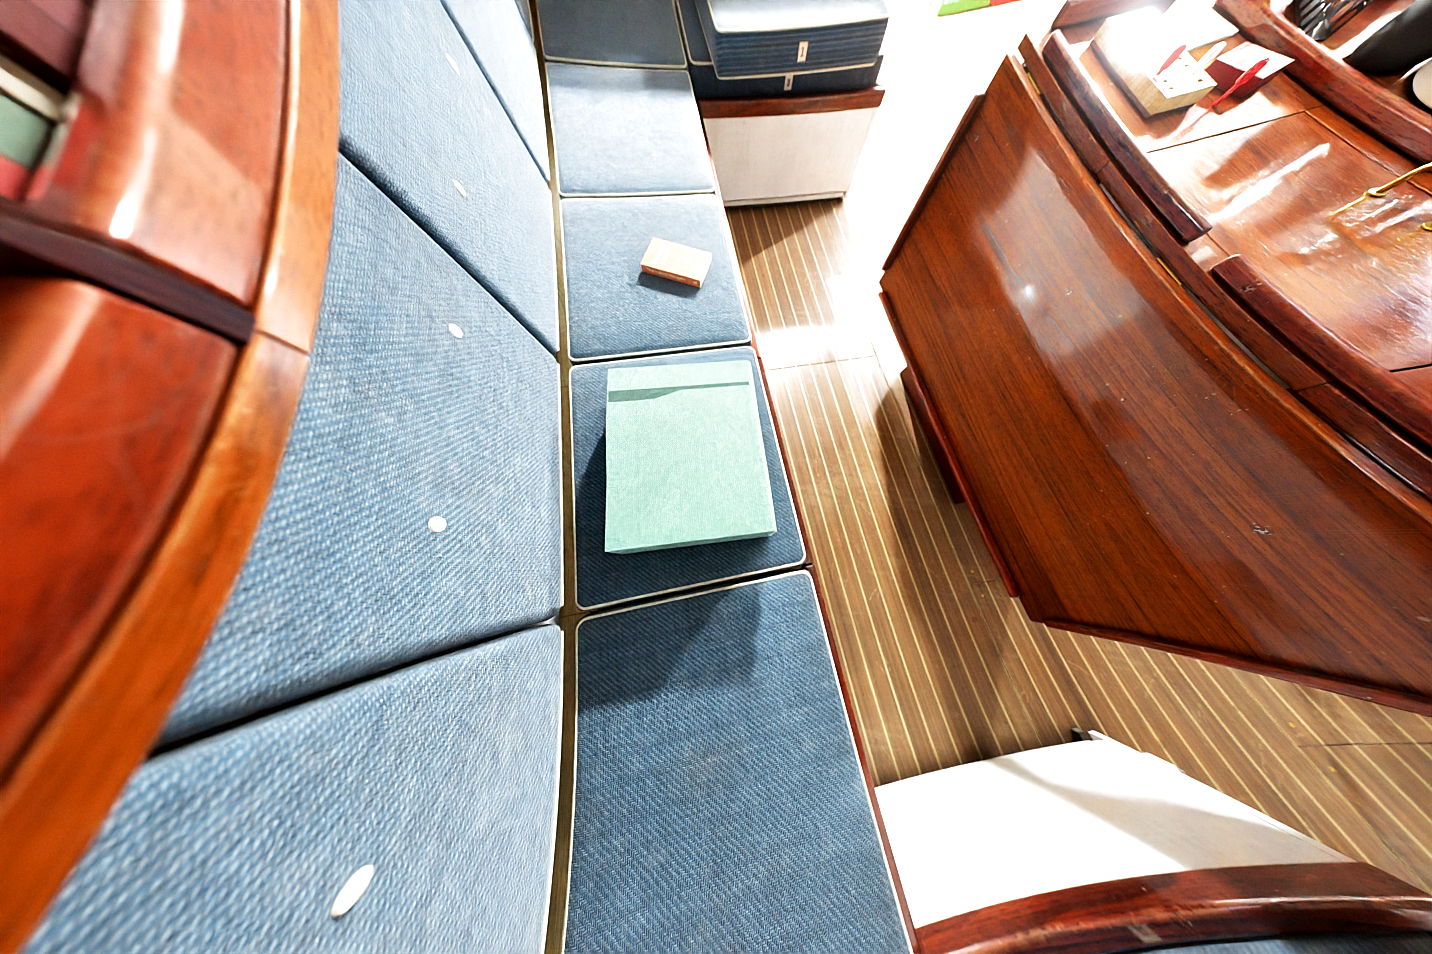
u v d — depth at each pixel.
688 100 1.176
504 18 0.970
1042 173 0.789
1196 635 0.681
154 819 0.240
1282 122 0.738
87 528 0.148
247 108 0.228
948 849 0.721
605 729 0.565
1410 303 0.594
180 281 0.181
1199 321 0.608
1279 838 0.737
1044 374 0.823
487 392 0.525
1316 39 0.810
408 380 0.408
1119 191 0.695
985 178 0.909
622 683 0.587
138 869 0.238
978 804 0.808
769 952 0.504
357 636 0.318
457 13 0.751
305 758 0.286
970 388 1.029
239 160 0.215
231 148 0.214
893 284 1.308
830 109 1.408
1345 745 1.079
